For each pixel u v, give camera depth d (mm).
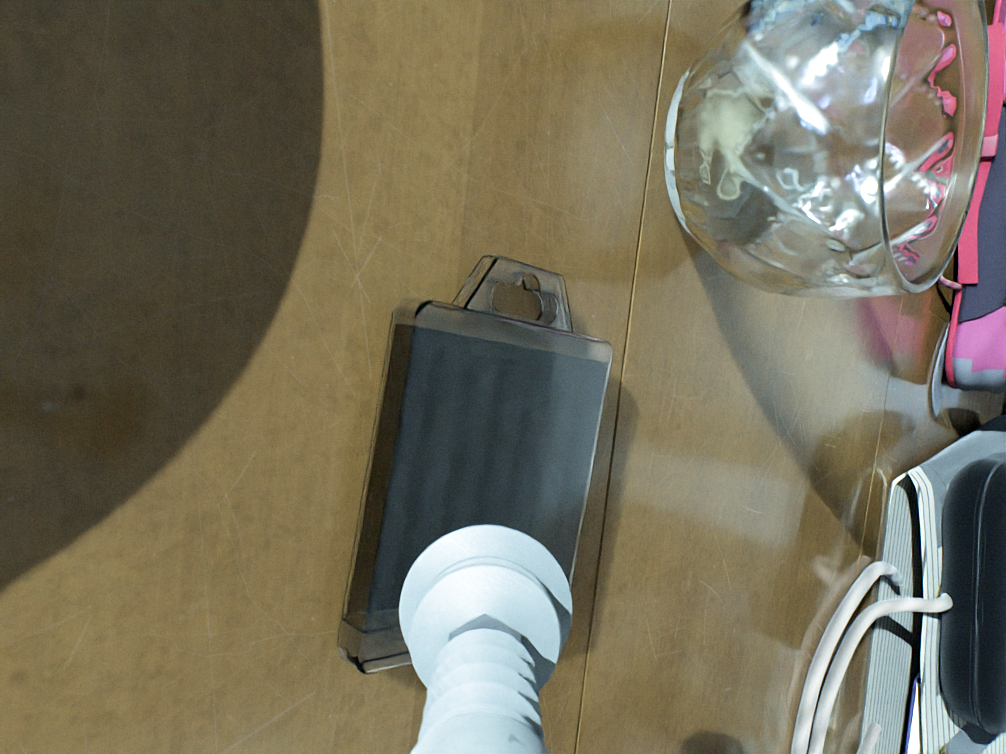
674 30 320
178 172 183
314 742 239
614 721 372
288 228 205
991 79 607
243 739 220
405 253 235
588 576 336
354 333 226
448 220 246
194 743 209
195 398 194
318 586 231
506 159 261
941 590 651
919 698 685
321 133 208
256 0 190
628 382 336
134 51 172
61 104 163
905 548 700
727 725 473
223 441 201
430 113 234
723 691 461
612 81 296
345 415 228
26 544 171
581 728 351
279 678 226
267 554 216
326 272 216
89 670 186
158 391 187
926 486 634
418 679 268
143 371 184
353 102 214
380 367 235
